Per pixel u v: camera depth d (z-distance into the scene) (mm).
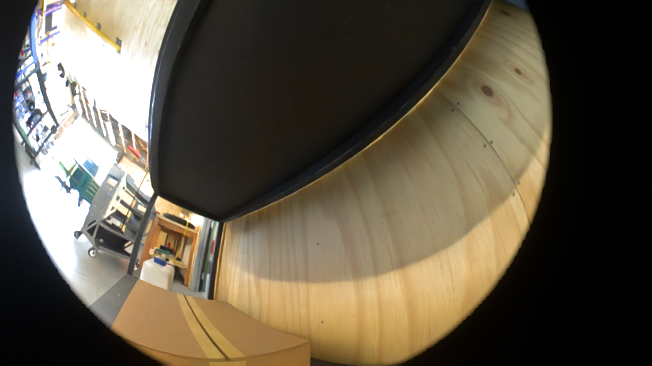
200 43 287
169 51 254
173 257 1658
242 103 383
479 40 162
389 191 331
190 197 795
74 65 1353
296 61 319
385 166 383
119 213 896
